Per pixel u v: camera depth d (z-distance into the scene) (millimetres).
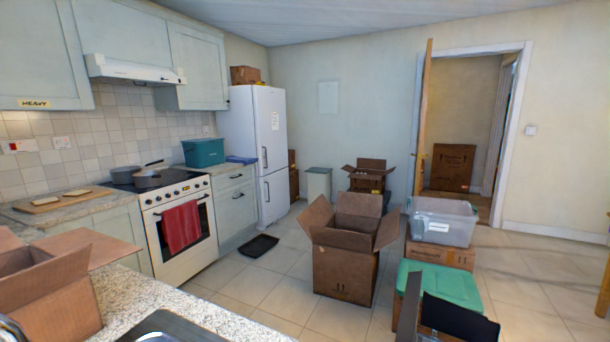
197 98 2289
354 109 3355
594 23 2257
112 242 702
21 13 1289
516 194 2794
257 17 2508
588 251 2453
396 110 3130
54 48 1407
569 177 2569
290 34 3072
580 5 2268
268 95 2728
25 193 1557
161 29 1935
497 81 3735
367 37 3082
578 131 2461
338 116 3473
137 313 646
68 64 1466
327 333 1581
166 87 2133
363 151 3434
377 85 3159
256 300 1864
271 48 3677
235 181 2458
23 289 450
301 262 2321
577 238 2643
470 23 2625
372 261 1678
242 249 2540
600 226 2555
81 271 540
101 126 1882
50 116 1628
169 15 1961
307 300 1857
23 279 436
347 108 3393
